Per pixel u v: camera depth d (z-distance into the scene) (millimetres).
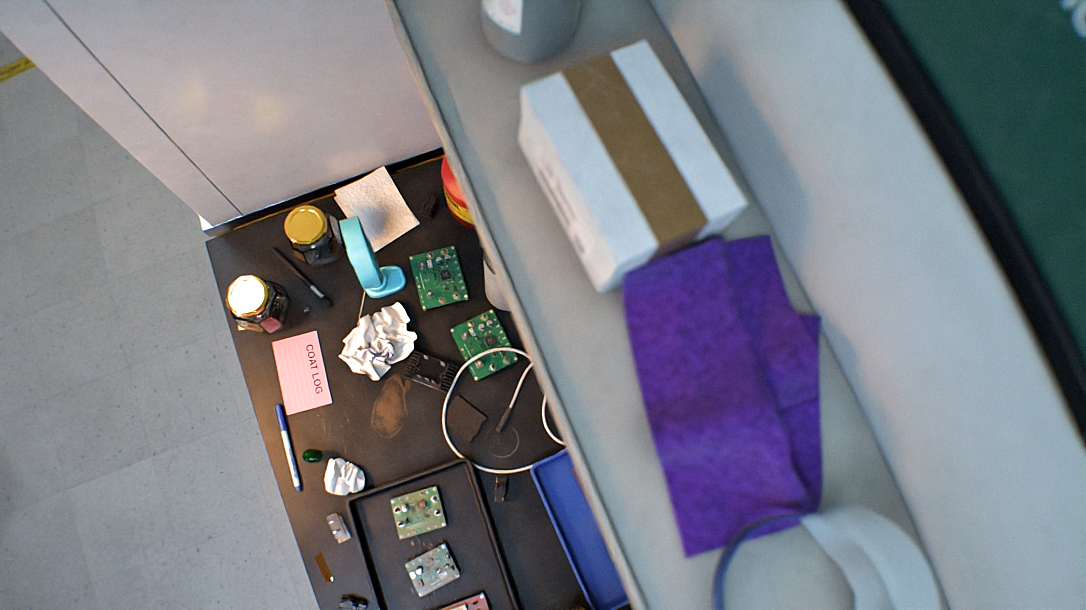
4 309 1872
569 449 517
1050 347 318
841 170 456
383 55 824
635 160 482
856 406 533
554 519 950
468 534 957
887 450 522
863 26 366
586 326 536
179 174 878
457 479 976
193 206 970
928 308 419
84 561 1710
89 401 1824
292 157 961
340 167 1045
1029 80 282
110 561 1716
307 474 966
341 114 909
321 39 749
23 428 1788
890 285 449
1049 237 304
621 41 609
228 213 1034
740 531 487
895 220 420
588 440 512
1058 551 364
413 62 579
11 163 1995
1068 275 300
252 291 924
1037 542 381
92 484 1766
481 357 1015
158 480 1784
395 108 950
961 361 405
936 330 419
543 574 952
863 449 525
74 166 2007
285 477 962
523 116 522
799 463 514
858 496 514
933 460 467
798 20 435
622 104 493
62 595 1680
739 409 478
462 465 981
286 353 1007
